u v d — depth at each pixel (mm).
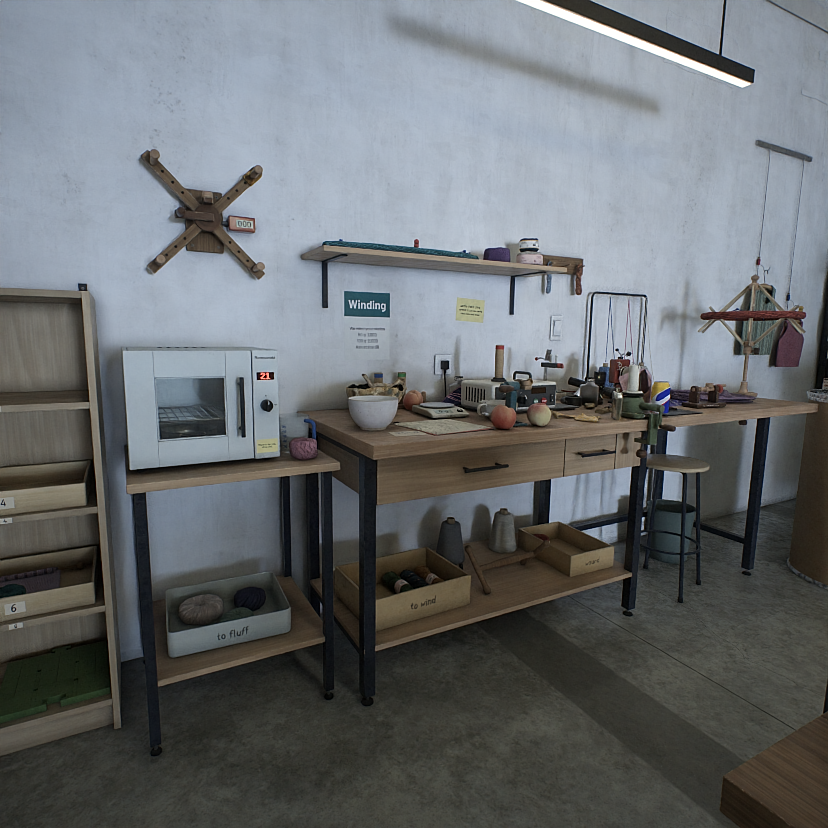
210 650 1597
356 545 2274
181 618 1725
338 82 1977
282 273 1975
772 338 3413
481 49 2236
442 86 2176
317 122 1961
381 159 2095
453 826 1273
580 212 2609
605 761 1474
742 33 2987
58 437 1704
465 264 2086
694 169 2952
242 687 1764
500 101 2313
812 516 2571
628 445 2088
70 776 1403
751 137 3147
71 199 1644
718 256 3152
